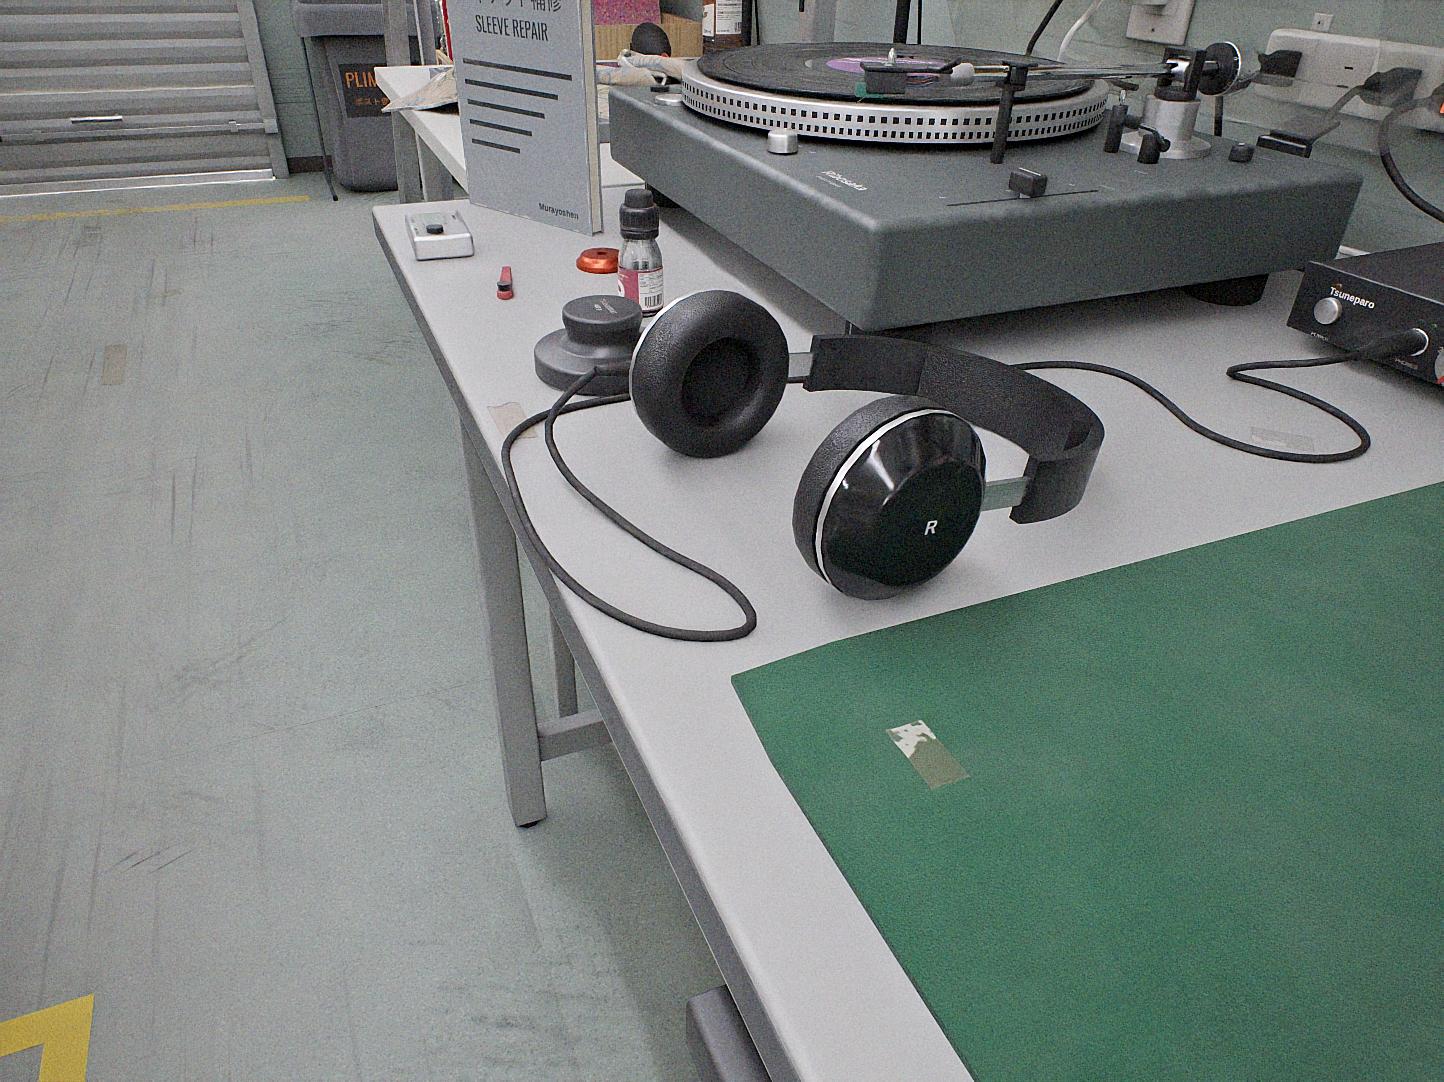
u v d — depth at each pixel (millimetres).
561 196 781
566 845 1202
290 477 1938
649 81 1217
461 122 817
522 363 566
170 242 3190
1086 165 626
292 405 2208
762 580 390
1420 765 309
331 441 2068
